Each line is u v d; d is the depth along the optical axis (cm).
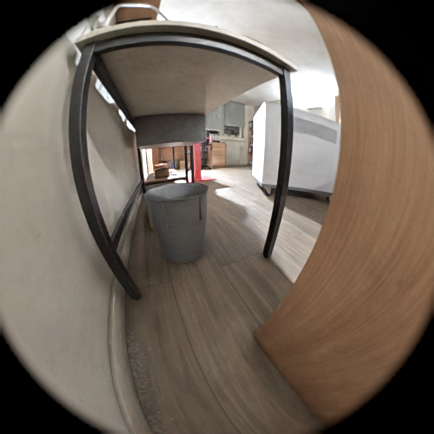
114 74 16.5
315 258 10.7
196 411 7.5
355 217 6.5
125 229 60.3
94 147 29.1
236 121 391.0
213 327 28.7
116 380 8.3
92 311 16.6
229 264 50.3
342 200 7.5
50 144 9.4
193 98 50.4
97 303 19.8
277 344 16.6
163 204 37.5
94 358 8.7
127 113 47.4
